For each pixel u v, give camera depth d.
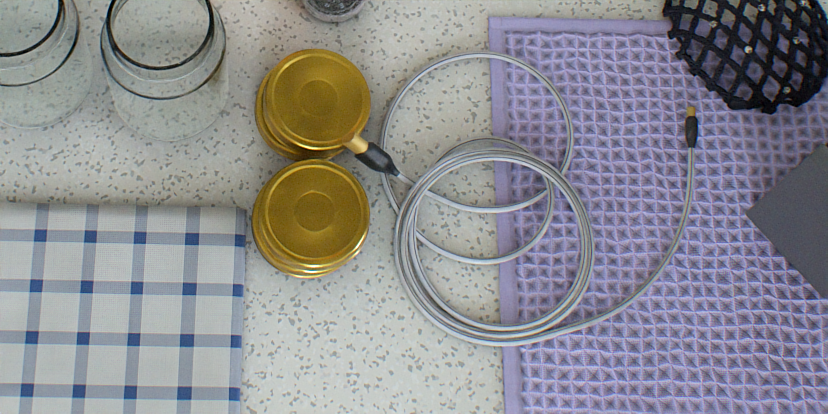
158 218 0.877
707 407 0.841
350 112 0.891
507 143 0.901
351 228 0.858
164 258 0.867
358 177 0.897
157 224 0.875
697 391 0.844
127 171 0.896
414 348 0.854
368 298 0.866
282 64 0.896
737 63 0.904
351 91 0.897
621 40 0.935
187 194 0.891
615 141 0.906
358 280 0.871
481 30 0.939
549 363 0.850
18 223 0.874
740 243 0.881
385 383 0.846
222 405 0.832
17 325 0.851
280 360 0.851
